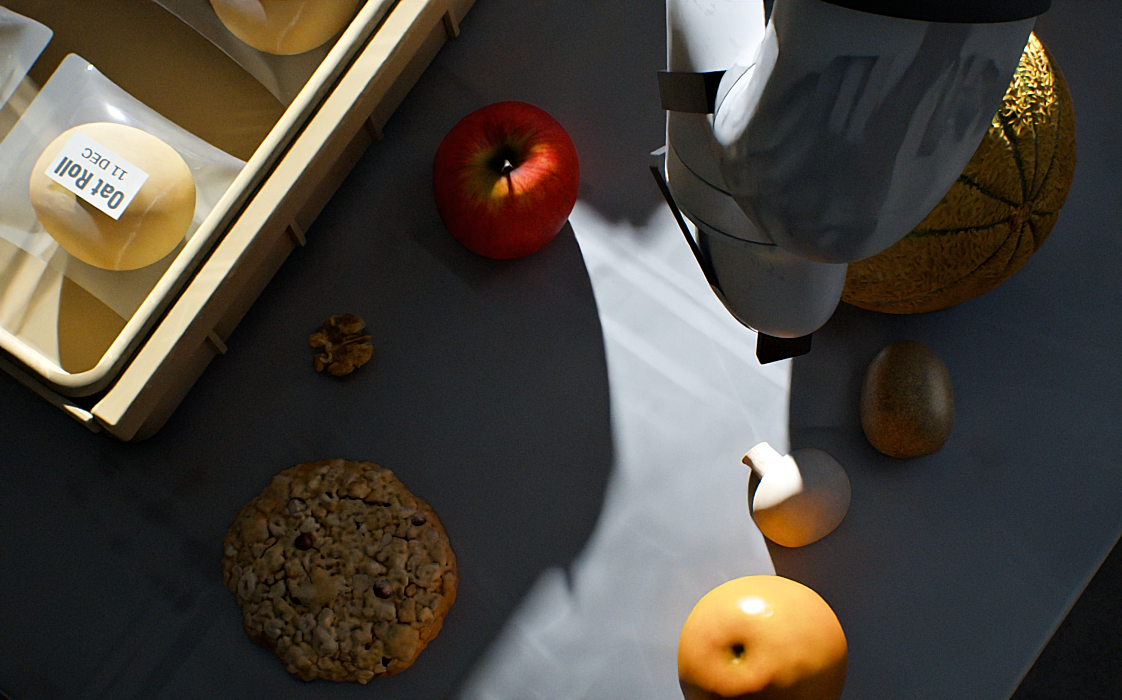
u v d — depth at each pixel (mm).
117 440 959
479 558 950
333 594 928
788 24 611
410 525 939
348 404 972
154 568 959
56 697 947
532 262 984
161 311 886
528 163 934
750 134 644
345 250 991
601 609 941
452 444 964
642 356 969
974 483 944
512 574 947
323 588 929
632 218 986
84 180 940
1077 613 1777
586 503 953
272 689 941
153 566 959
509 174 932
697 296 974
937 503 942
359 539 937
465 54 1012
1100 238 968
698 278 976
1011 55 620
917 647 927
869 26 597
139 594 956
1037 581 931
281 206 897
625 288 977
